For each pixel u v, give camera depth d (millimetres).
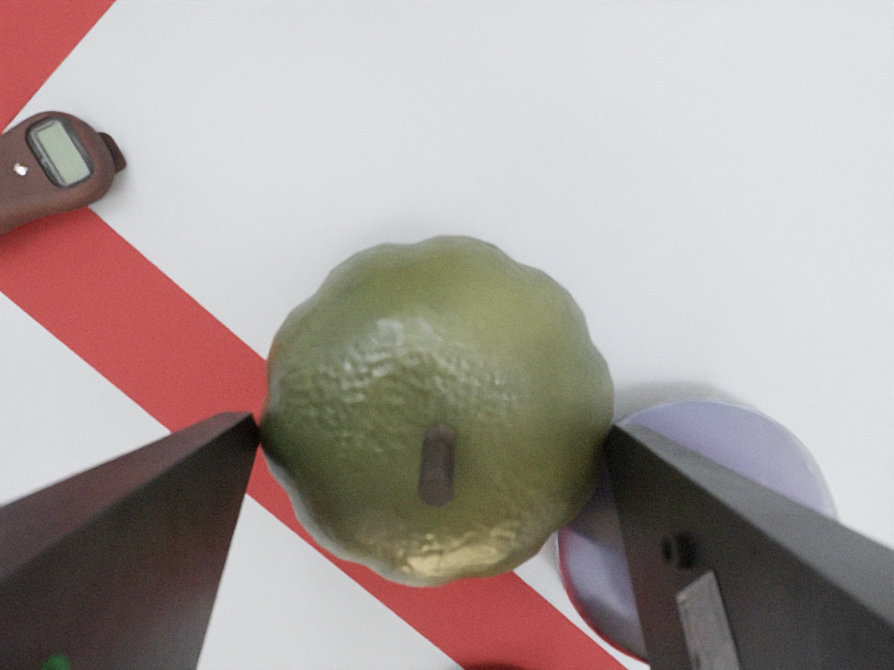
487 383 110
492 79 149
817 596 58
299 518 121
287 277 153
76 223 148
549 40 148
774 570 66
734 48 151
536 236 155
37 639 55
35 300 150
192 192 148
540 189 154
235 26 144
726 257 159
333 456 110
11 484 156
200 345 154
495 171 152
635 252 157
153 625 79
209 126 147
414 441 111
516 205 154
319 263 153
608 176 154
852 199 159
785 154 156
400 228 153
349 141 149
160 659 81
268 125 147
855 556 62
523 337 110
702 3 149
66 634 59
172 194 148
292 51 145
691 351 162
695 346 162
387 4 145
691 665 85
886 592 54
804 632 60
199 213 149
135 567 73
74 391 154
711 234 158
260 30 144
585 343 120
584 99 151
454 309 108
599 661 174
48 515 63
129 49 143
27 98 143
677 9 149
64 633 59
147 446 92
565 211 155
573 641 172
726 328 162
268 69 145
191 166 148
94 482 75
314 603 166
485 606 169
